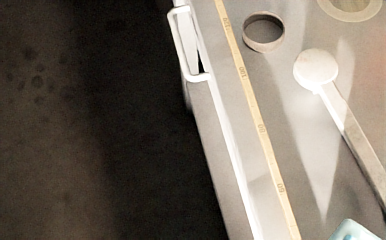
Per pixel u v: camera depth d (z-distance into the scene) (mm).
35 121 2098
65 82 2159
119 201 1964
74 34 2245
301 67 1027
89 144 2053
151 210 1947
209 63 1077
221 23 1106
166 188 1977
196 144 2039
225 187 1795
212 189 1970
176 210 1944
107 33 2241
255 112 1015
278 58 1070
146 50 2203
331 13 1107
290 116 1021
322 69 1024
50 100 2131
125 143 2050
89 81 2157
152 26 2247
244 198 1141
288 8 1115
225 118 1038
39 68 2186
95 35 2240
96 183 1993
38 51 2220
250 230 1737
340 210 949
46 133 2077
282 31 1092
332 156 988
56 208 1961
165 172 2001
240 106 1033
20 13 2298
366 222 938
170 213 1941
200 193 1966
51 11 2295
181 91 2126
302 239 932
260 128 1003
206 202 1952
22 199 1978
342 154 989
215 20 1109
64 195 1979
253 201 961
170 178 1991
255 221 969
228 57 1075
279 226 942
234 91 1045
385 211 922
